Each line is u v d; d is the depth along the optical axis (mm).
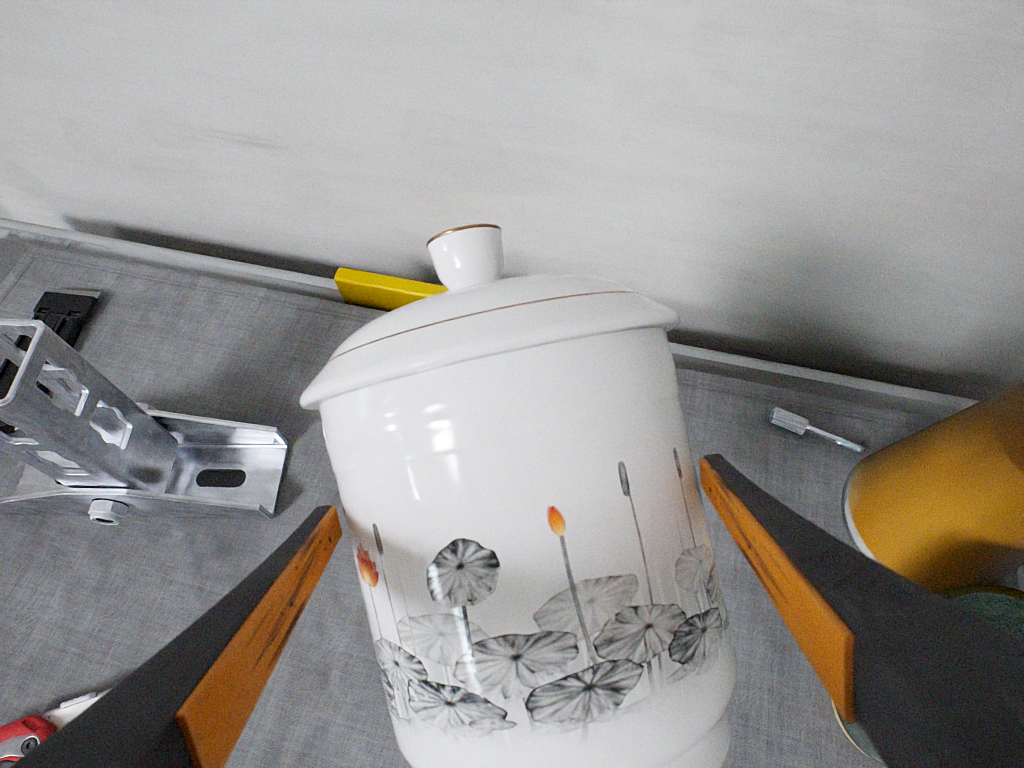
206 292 452
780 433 385
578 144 365
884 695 69
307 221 492
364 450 127
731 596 341
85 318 437
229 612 102
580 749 116
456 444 117
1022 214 333
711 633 131
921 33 270
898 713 67
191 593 353
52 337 275
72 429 289
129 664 336
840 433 383
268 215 498
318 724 319
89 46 392
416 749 131
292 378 416
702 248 412
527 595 116
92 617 348
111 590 355
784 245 393
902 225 358
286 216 493
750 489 119
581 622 117
